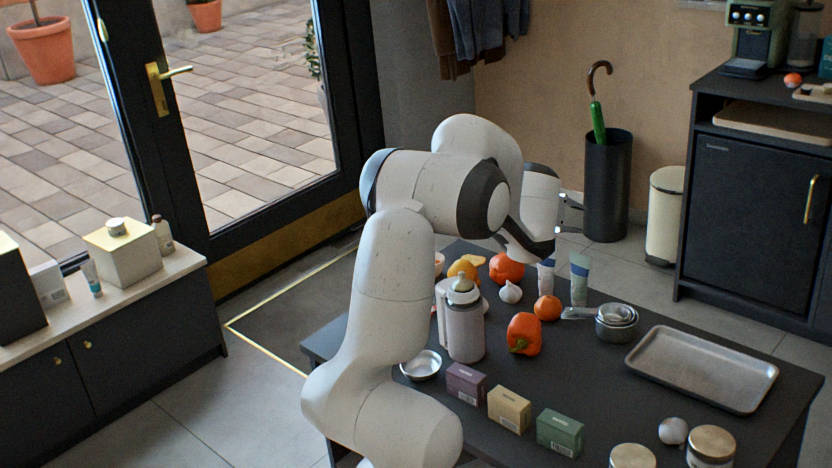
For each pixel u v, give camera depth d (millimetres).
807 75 2530
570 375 1497
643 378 1471
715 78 2581
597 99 3417
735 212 2659
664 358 1510
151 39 2684
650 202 3167
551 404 1432
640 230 3495
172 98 2810
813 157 2398
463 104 3870
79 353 2475
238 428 2598
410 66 3503
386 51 3428
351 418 1029
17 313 2336
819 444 2314
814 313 2612
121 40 2590
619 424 1372
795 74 2433
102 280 2640
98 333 2506
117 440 2601
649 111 3262
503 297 1707
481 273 1843
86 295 2564
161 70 2746
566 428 1296
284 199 3359
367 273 977
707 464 1236
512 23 3355
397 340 985
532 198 1355
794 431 1423
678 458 1292
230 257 3218
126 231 2589
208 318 2825
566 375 1498
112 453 2549
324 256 3545
